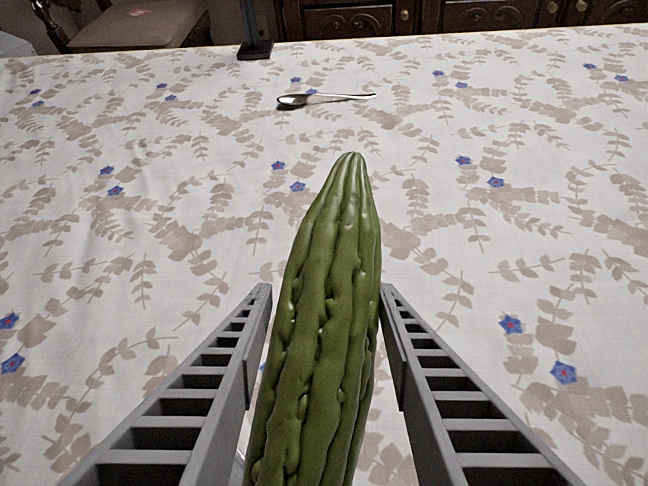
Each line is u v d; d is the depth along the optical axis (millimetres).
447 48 723
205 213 478
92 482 67
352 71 691
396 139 550
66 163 568
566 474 65
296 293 131
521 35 737
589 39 707
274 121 603
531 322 354
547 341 341
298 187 498
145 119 634
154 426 75
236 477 261
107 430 318
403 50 731
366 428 305
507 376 324
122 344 368
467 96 610
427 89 633
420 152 527
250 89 674
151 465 67
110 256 443
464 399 83
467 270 396
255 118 612
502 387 318
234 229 457
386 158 523
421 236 430
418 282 390
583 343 337
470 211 449
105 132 616
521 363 330
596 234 414
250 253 431
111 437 72
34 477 299
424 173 498
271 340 131
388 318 120
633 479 271
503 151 516
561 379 319
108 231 470
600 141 515
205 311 386
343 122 587
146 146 583
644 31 712
